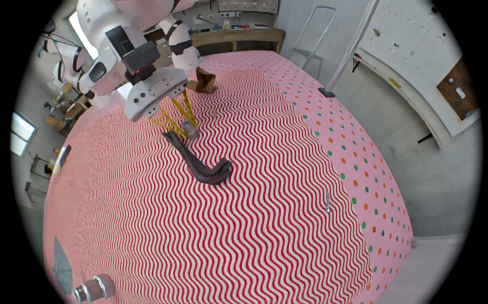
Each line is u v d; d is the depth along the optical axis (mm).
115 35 52
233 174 199
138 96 122
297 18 997
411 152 386
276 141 236
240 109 285
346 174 198
